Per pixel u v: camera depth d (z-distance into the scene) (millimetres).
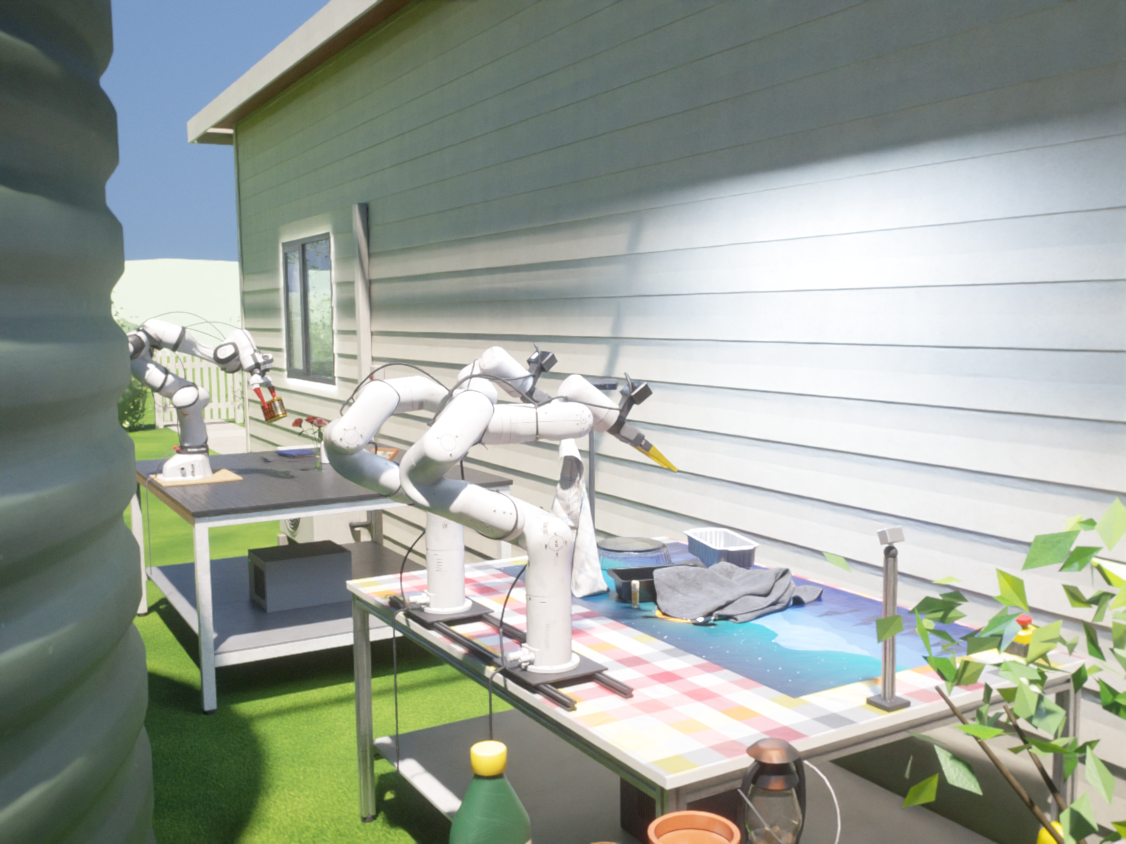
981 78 2567
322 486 4458
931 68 2699
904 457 2847
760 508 3387
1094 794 2423
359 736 3129
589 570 2893
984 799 2694
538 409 2283
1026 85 2467
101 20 2304
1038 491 2505
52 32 2062
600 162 4080
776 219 3237
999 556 2611
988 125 2562
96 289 2310
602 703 2116
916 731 2088
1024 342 2506
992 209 2562
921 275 2762
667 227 3731
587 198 4183
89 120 2162
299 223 7612
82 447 2173
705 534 3255
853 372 2999
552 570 2210
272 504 4066
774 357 3285
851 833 2571
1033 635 1433
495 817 1169
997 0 2517
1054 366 2448
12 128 1888
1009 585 1547
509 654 2234
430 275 5595
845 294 3008
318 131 7102
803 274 3147
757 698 2131
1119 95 2273
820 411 3124
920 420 2800
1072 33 2358
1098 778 1301
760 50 3255
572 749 3088
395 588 3024
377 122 6136
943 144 2678
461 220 5217
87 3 2178
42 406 1933
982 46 2564
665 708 2085
